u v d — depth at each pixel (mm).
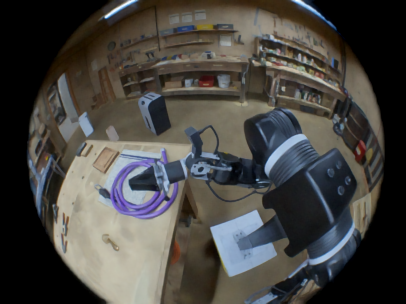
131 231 416
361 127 1133
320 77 1954
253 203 1322
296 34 1522
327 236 94
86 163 654
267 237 297
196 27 1959
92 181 565
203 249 1048
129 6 1082
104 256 310
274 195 203
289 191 162
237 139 1941
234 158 403
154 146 708
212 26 1777
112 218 443
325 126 2120
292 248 153
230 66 2085
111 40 1954
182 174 356
